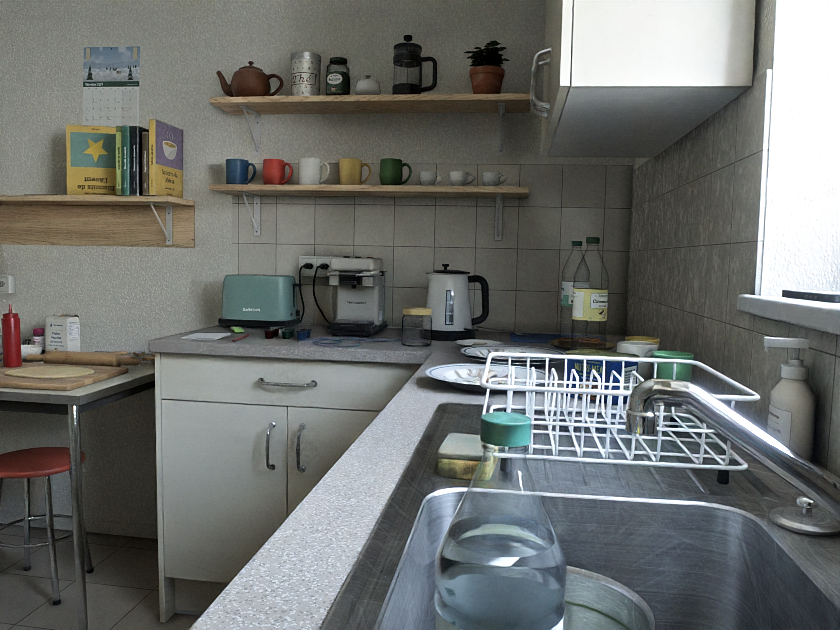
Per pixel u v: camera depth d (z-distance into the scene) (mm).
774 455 528
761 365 1086
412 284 2506
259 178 2552
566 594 697
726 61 1167
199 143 2583
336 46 2482
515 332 2455
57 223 2679
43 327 2735
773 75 1093
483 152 2442
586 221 2404
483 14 2402
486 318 2240
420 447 918
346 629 465
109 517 2764
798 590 577
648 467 875
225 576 2071
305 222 2542
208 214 2600
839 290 1106
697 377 1461
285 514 2028
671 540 734
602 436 949
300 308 2572
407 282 2508
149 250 2645
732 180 1264
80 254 2687
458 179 2298
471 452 807
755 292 1127
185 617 2149
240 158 2565
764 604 643
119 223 2643
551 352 1715
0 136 2694
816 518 663
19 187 2700
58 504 2792
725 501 733
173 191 2516
